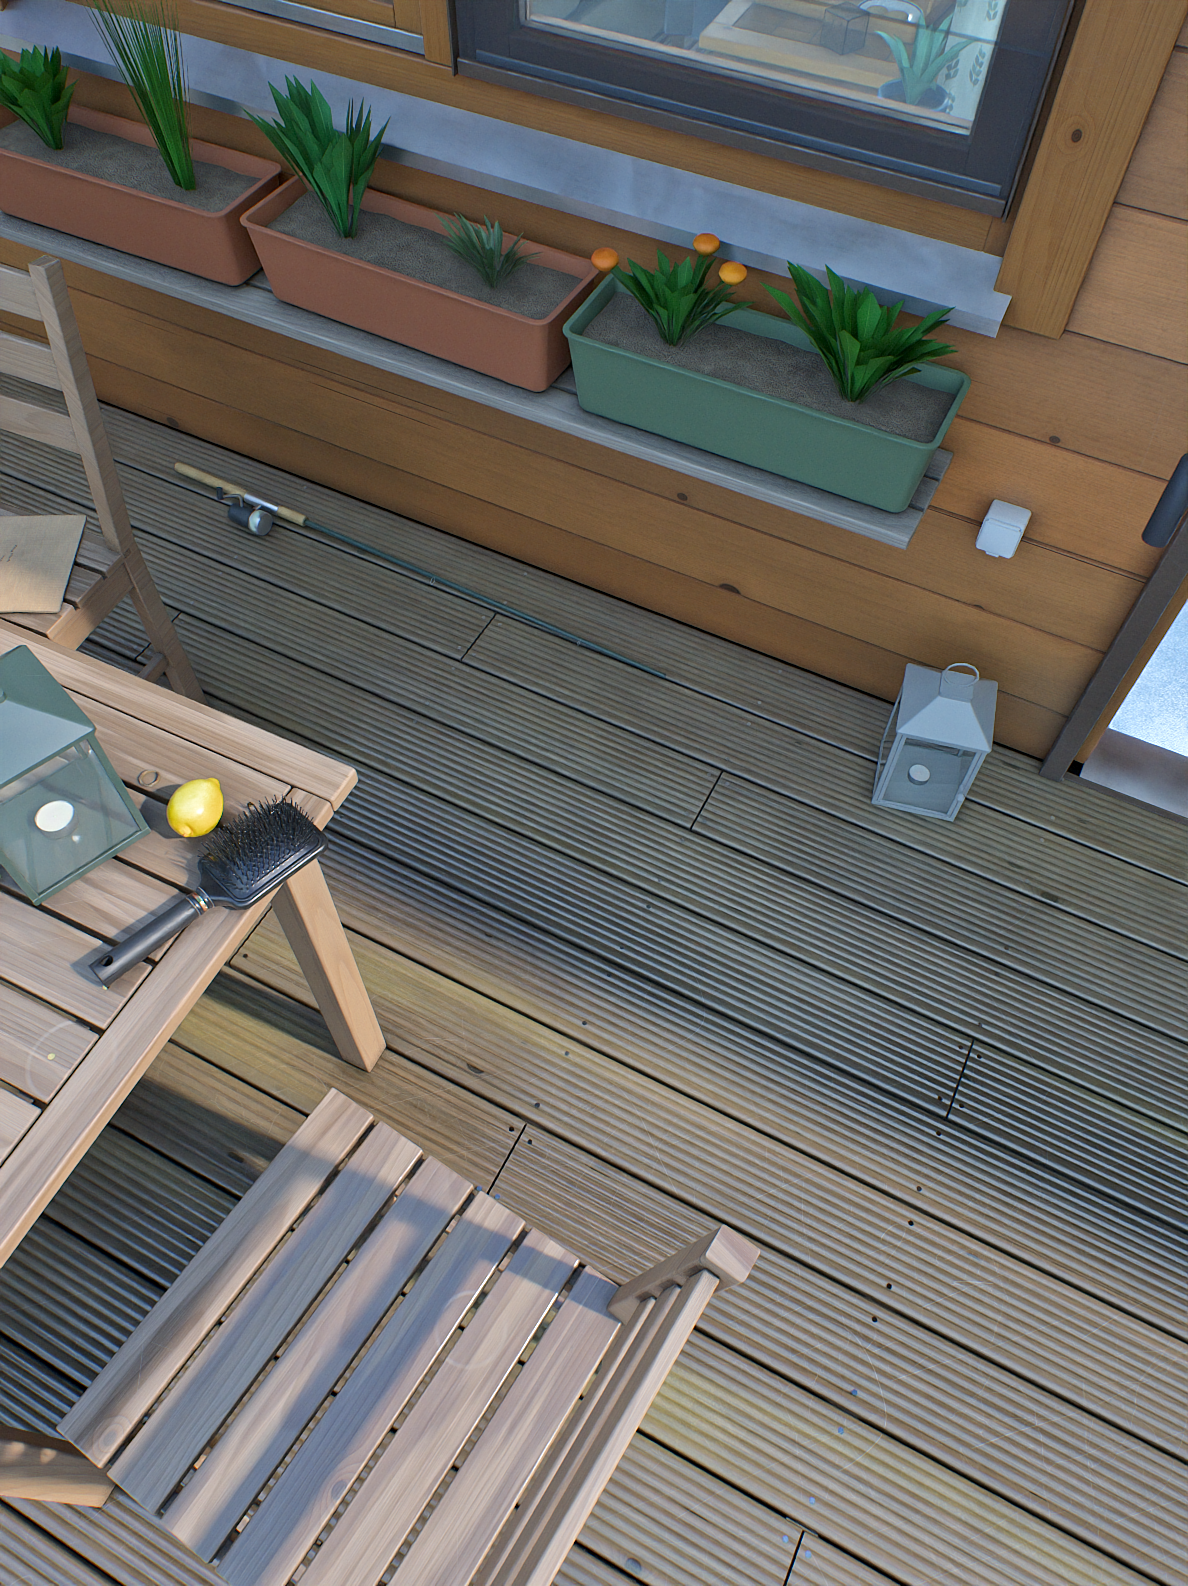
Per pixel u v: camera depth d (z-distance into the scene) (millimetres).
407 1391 1153
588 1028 1847
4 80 1832
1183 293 1437
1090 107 1315
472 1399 1150
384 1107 1770
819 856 2036
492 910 1965
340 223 1808
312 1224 1243
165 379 2548
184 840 1178
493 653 2292
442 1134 1749
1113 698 2004
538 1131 1751
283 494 2548
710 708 2220
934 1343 1592
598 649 2283
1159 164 1344
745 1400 1550
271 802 1205
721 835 2057
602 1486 754
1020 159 1431
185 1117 1757
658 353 1682
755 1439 1523
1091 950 1937
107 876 1153
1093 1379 1570
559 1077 1800
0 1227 962
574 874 2007
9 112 2029
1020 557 1846
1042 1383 1566
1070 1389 1562
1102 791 2118
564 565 2388
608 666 2276
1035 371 1602
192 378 2500
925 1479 1500
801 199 1598
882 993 1888
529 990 1884
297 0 1750
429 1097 1780
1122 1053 1836
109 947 1108
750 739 2179
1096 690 1926
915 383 1649
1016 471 1733
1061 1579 1441
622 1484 1494
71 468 2585
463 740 2171
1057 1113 1778
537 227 1804
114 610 2346
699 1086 1794
